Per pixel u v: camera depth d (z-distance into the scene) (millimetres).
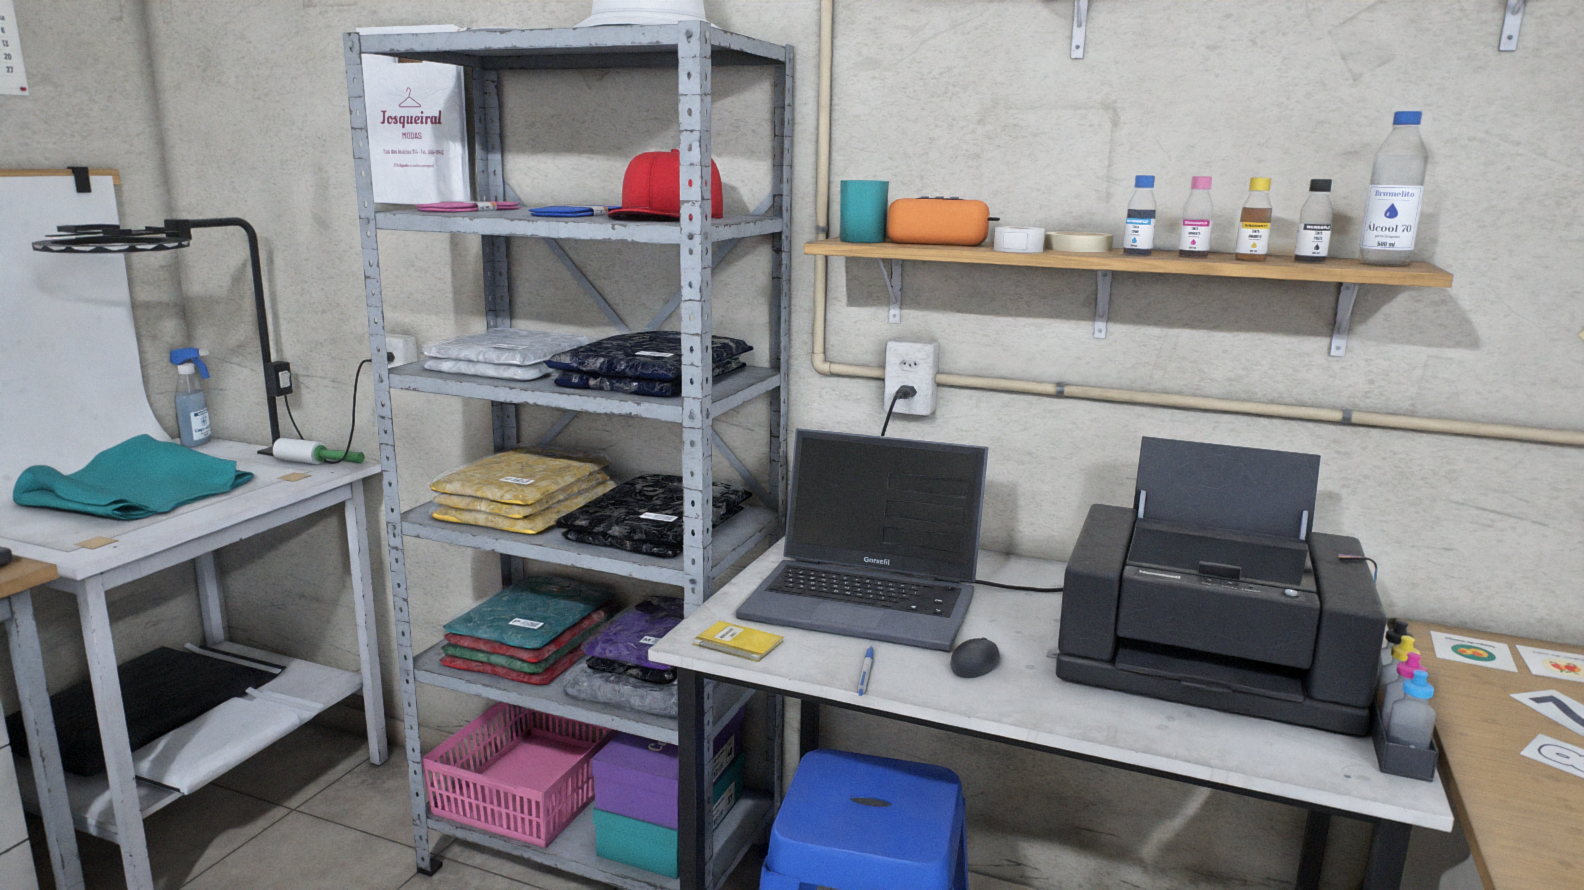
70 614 2365
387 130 2127
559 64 1988
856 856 1533
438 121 2075
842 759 1771
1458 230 1518
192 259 2493
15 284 2157
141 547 1846
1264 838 1841
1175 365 1709
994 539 1898
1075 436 1798
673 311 2036
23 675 1694
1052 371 1787
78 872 1815
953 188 1777
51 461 2213
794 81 1837
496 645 1983
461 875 2146
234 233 2422
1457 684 1455
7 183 2121
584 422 2177
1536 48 1434
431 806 2109
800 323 1941
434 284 2239
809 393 1968
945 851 1540
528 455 2096
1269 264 1455
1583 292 1479
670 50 1872
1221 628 1312
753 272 1953
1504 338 1528
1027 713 1339
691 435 1658
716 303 1997
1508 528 1584
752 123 1884
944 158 1770
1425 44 1480
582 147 2026
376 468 2354
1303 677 1353
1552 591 1582
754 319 1975
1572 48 1419
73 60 2234
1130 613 1351
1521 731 1336
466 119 2110
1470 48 1461
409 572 2468
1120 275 1708
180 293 2527
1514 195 1483
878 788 1691
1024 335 1790
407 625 1995
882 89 1782
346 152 2244
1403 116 1413
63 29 2208
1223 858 1878
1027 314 1780
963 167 1762
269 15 2235
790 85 1818
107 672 1844
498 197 2112
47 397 2243
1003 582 1756
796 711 2149
